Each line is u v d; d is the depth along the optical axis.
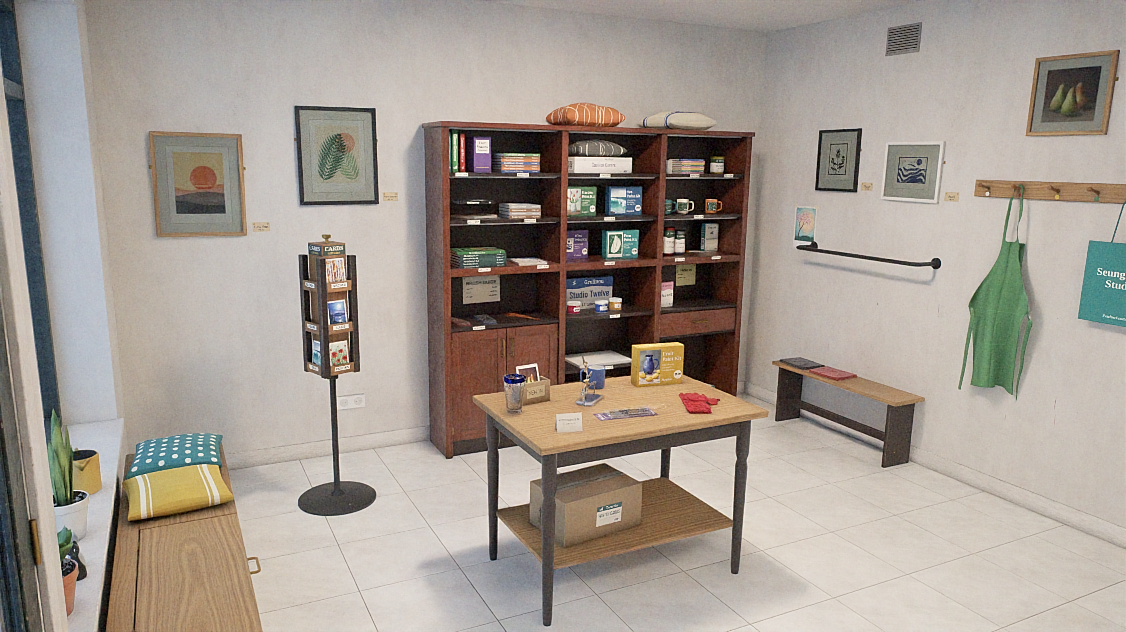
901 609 3.177
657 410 3.246
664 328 5.247
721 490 4.305
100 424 3.598
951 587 3.348
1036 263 3.995
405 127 4.586
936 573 3.462
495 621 3.058
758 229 5.851
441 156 4.345
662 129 4.924
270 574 3.375
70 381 3.570
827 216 5.232
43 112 3.342
